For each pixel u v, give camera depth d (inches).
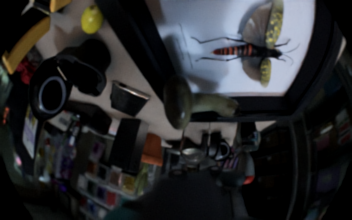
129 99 6.22
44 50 2.82
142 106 7.24
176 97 2.21
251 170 4.29
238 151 5.52
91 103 8.58
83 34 2.73
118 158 7.97
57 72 2.56
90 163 37.29
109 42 3.21
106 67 3.81
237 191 2.34
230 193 2.30
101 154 42.68
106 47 3.41
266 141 97.78
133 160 8.12
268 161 81.15
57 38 2.49
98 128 8.81
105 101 7.64
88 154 46.19
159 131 11.97
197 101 2.70
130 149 8.11
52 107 2.61
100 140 47.88
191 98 2.24
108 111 9.46
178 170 2.98
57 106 2.81
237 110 2.91
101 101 7.78
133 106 6.95
